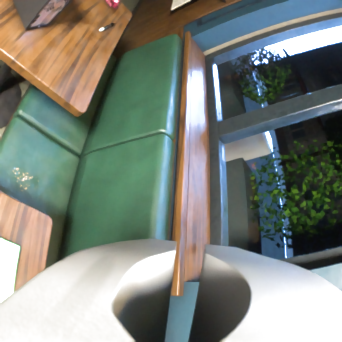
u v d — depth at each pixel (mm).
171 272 75
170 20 1476
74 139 898
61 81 547
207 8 1261
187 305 547
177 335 514
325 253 535
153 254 64
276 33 1041
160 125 783
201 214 757
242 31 1118
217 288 64
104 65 713
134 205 666
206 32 1151
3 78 821
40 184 721
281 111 829
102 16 748
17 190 636
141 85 957
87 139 957
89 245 663
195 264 654
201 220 748
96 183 777
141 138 794
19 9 399
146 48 1138
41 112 775
